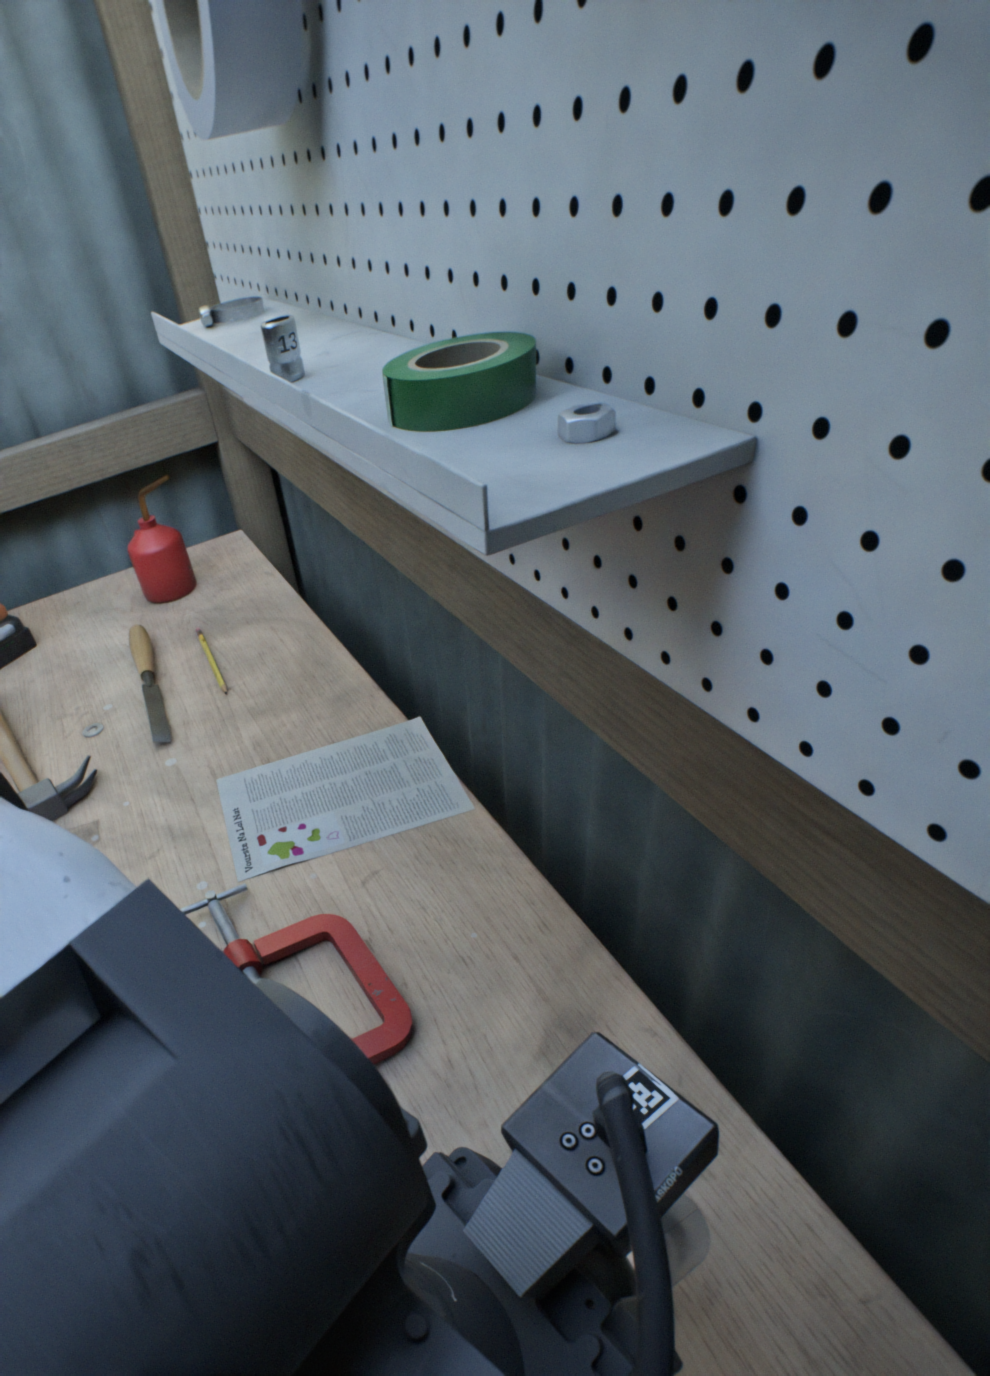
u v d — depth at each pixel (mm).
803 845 360
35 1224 92
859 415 209
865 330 199
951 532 198
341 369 407
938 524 200
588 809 681
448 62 312
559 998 506
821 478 226
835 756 260
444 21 306
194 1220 95
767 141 205
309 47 413
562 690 521
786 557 248
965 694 210
